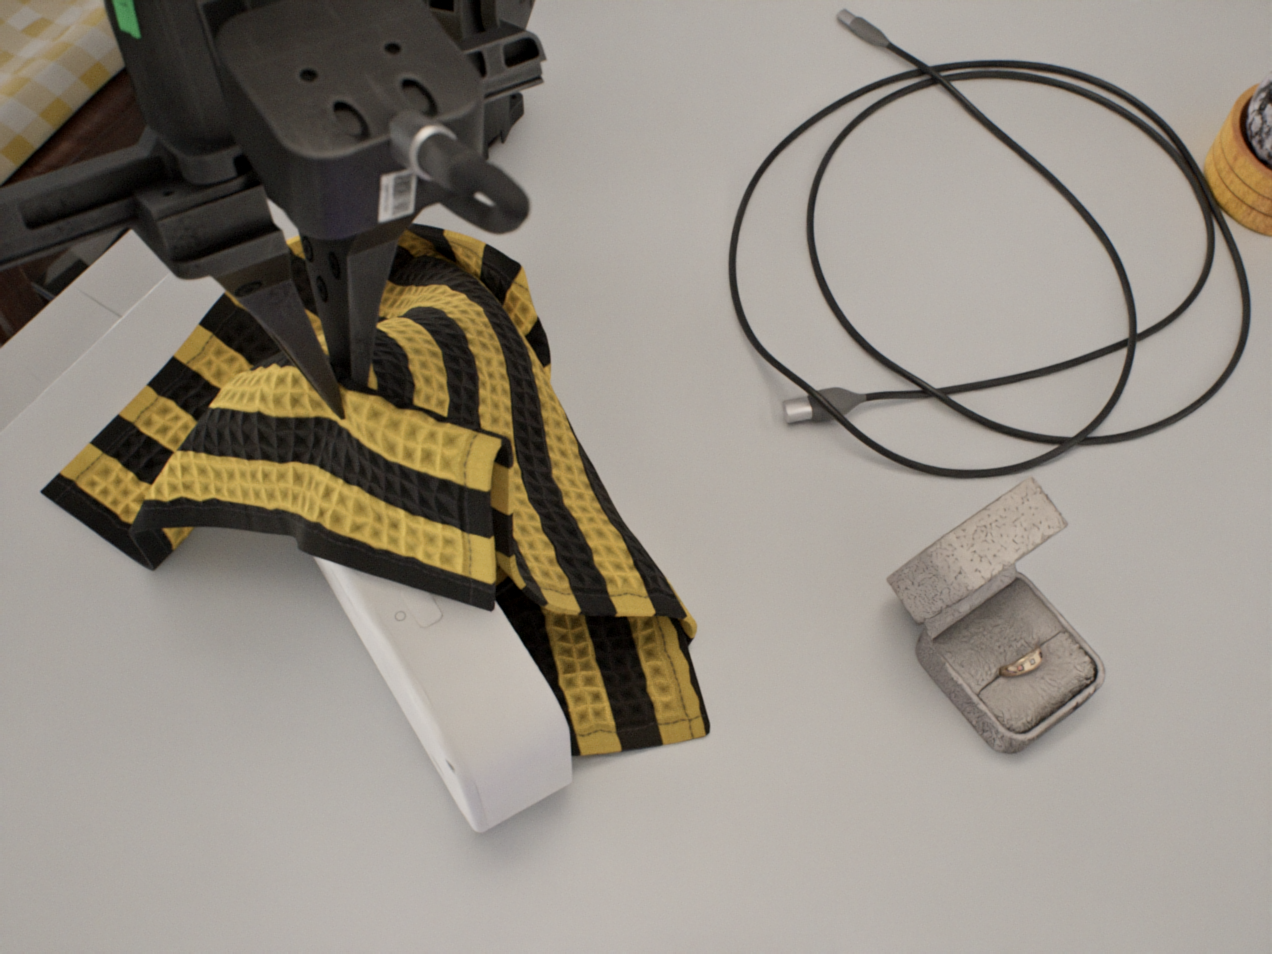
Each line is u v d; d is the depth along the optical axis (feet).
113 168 1.170
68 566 1.743
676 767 1.662
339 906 1.575
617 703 1.675
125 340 1.891
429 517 1.384
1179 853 1.641
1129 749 1.695
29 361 1.882
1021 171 2.085
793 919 1.590
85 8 4.163
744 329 1.919
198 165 1.131
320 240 1.341
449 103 0.972
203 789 1.627
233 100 0.988
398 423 1.359
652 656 1.704
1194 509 1.844
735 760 1.669
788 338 1.937
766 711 1.697
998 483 1.849
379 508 1.412
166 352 1.885
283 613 1.727
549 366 1.855
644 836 1.624
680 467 1.840
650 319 1.941
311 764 1.645
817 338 1.939
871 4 2.222
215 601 1.731
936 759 1.680
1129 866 1.632
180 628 1.713
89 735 1.650
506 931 1.571
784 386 1.902
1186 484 1.861
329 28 0.992
